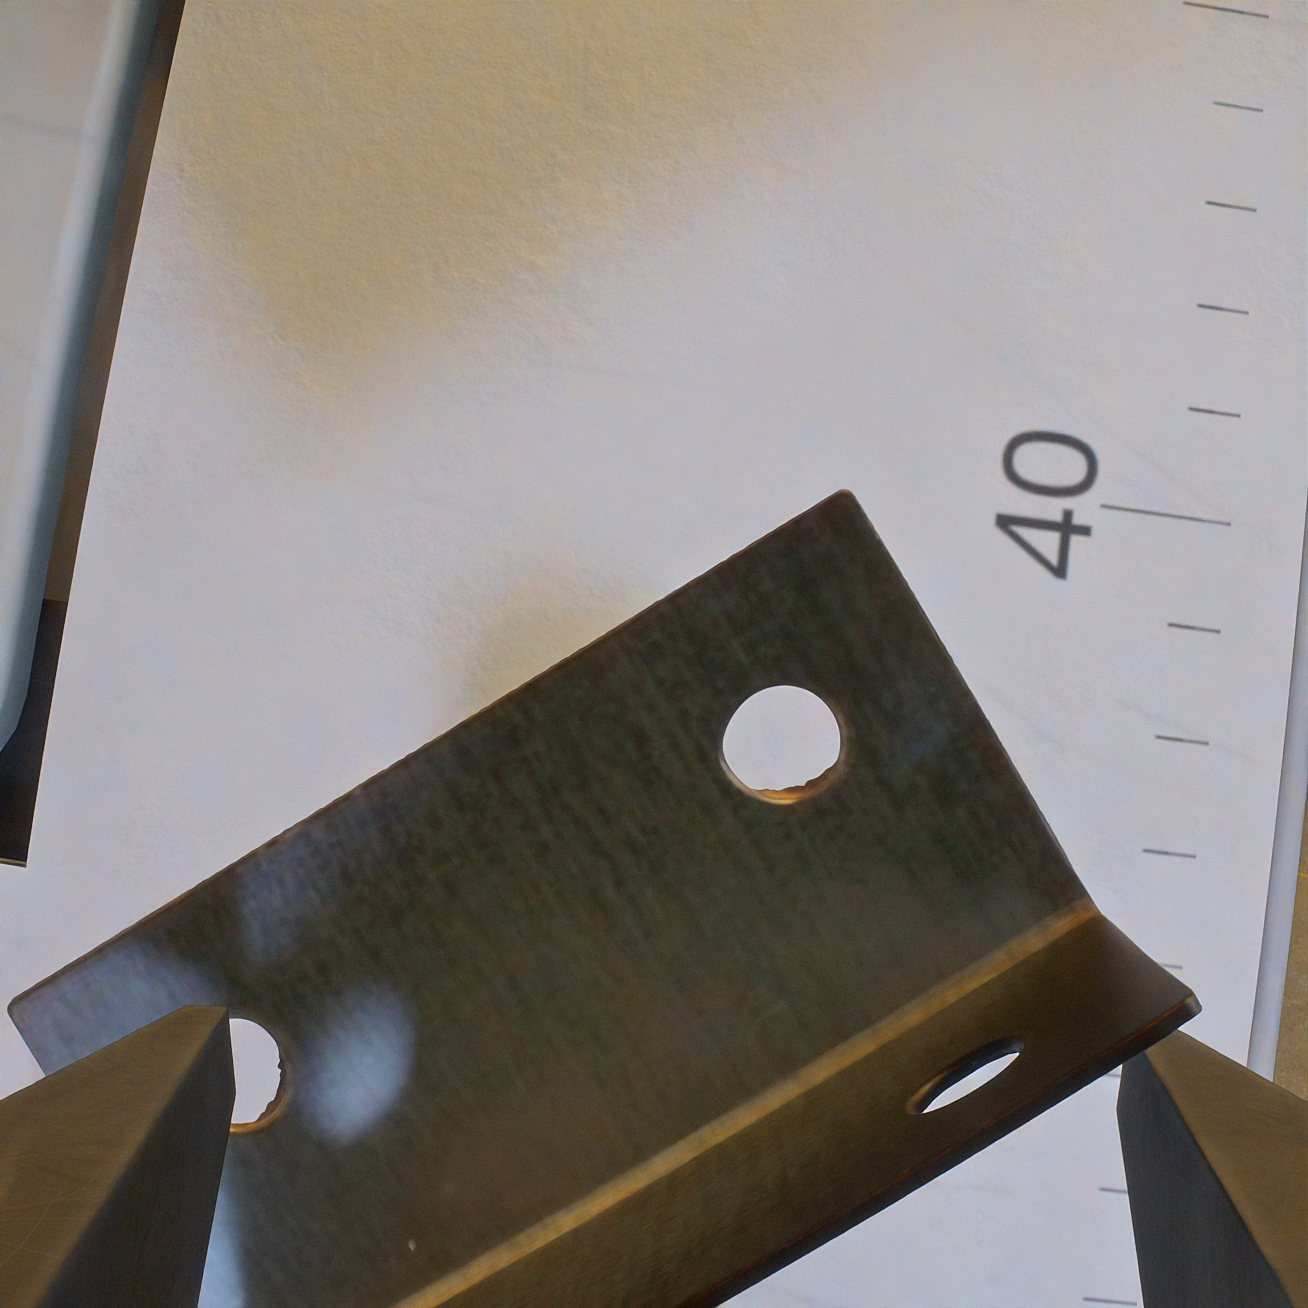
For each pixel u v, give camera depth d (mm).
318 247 208
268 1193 135
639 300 207
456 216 208
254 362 206
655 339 206
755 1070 134
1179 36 210
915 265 207
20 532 201
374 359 206
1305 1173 103
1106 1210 194
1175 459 204
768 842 134
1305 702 201
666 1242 118
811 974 134
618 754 134
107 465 205
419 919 134
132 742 201
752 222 208
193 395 206
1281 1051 930
